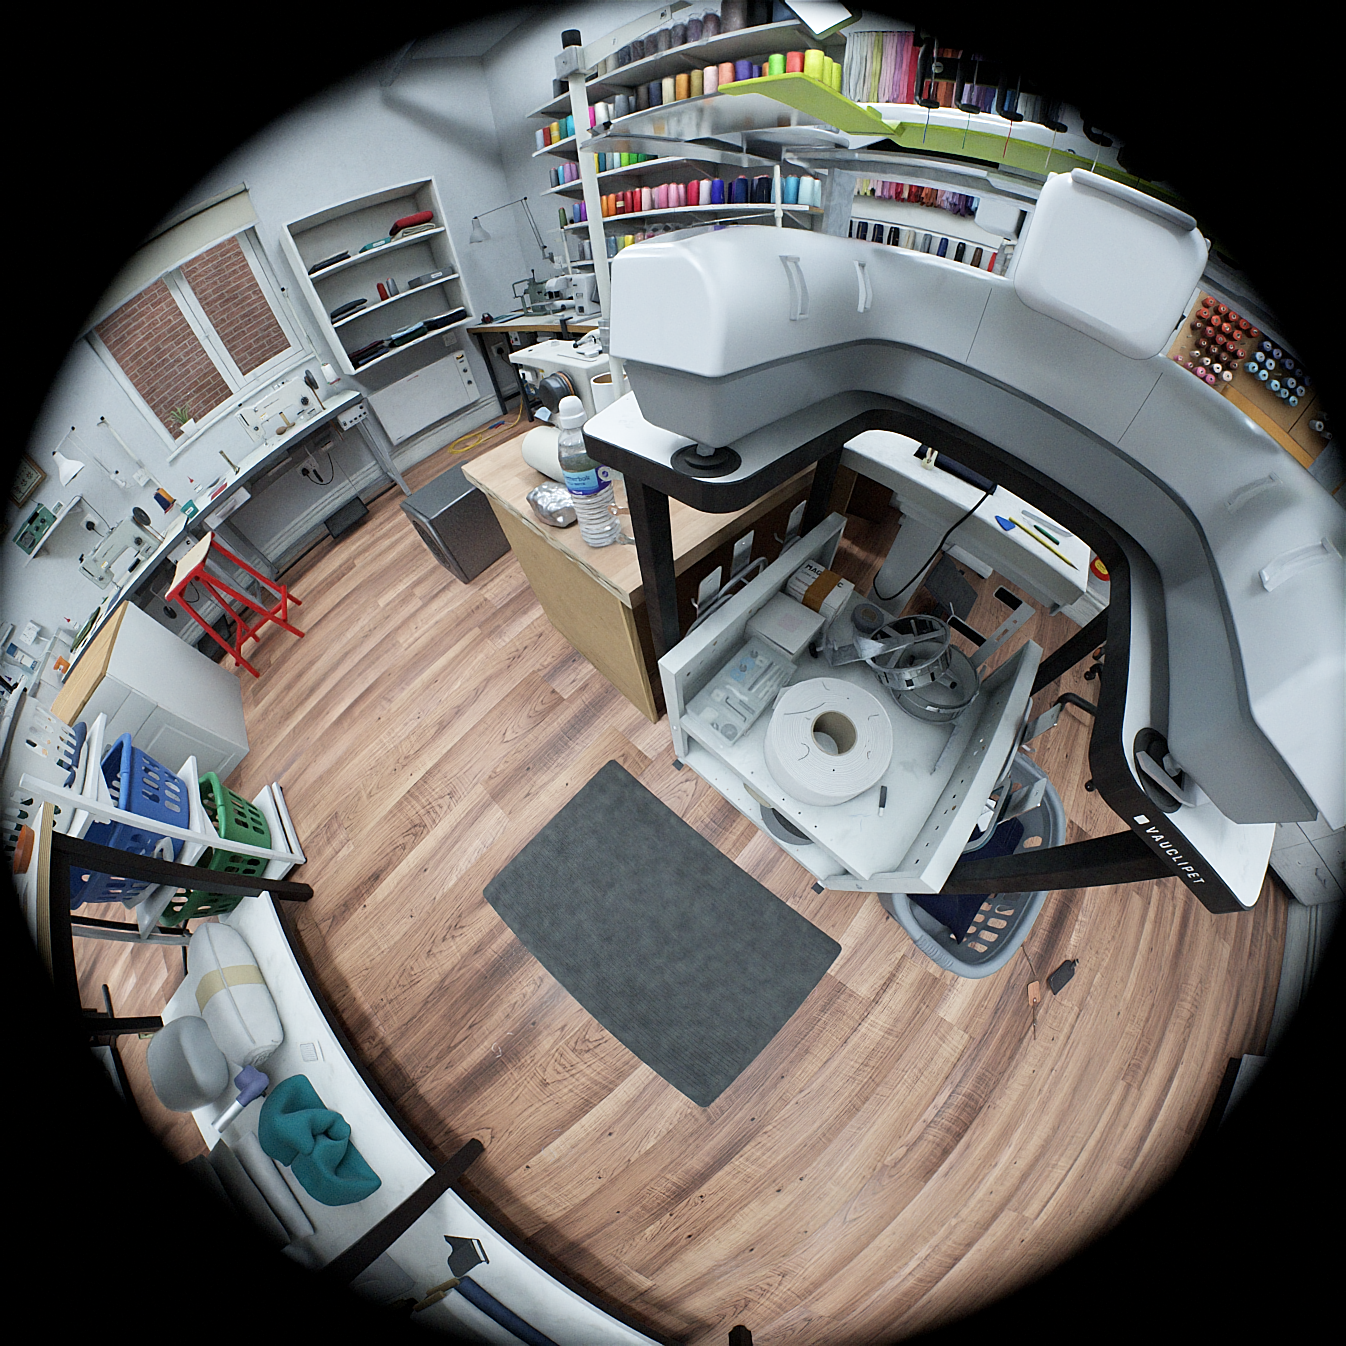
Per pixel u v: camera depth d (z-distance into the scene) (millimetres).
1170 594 159
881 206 749
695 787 1137
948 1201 425
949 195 577
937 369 247
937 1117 590
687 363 178
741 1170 579
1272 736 57
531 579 1192
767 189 799
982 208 190
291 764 1197
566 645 1411
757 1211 502
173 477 1035
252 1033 445
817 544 761
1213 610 108
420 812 1111
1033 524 559
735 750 749
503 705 1298
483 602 1548
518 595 1553
